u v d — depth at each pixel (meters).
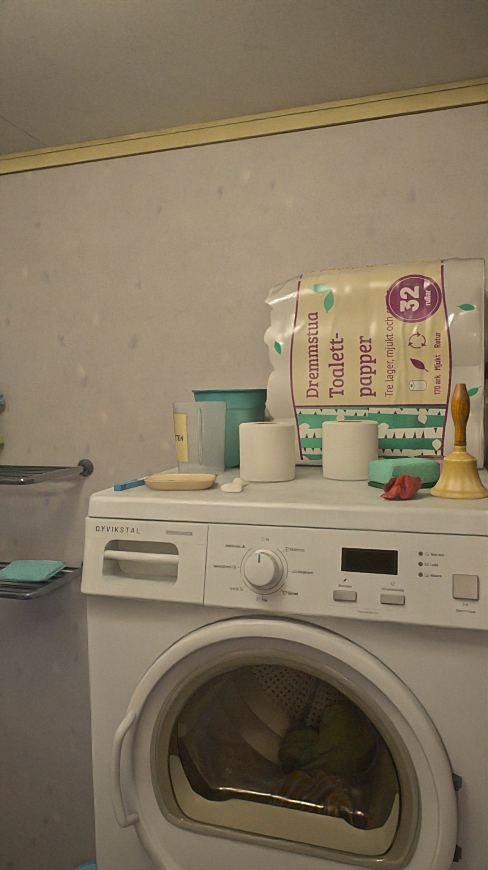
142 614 0.915
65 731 1.744
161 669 0.889
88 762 1.728
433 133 1.346
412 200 1.369
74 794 1.750
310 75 1.270
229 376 1.525
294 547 0.841
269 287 1.479
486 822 0.786
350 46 1.166
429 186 1.356
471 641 0.777
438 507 0.804
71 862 1.769
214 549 0.874
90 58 1.189
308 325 1.201
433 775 0.783
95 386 1.639
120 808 0.886
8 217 1.684
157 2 1.022
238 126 1.462
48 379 1.681
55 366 1.672
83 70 1.232
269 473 1.043
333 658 0.822
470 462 0.873
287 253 1.461
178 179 1.530
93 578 0.921
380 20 1.085
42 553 1.726
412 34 1.130
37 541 1.728
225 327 1.520
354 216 1.409
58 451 1.688
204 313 1.533
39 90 1.310
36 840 1.801
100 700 0.947
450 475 0.878
